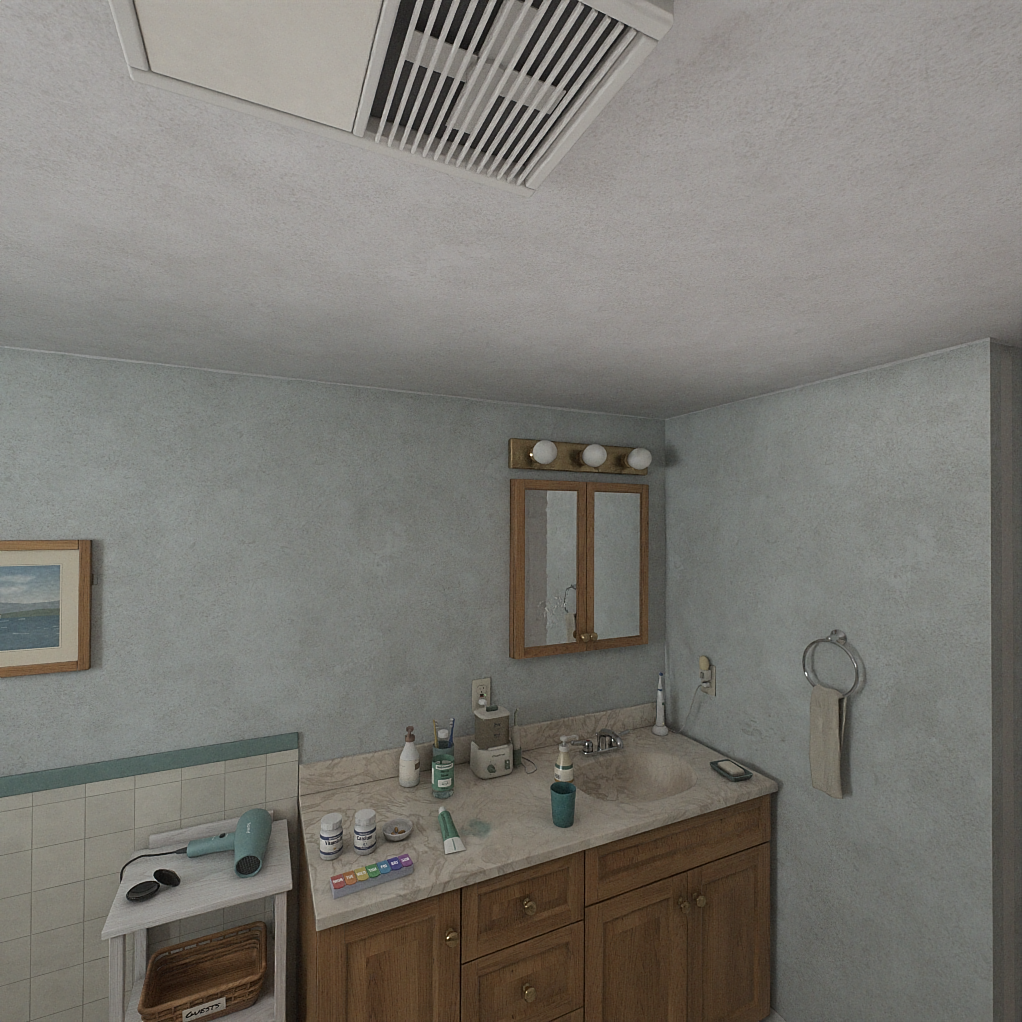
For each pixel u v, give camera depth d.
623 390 1.760
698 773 1.763
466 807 1.545
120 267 0.920
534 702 1.967
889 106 0.558
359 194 0.712
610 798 1.851
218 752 1.520
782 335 1.239
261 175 0.674
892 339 1.263
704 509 2.040
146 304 1.077
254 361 1.458
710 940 1.609
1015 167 0.653
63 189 0.704
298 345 1.324
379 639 1.728
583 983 1.413
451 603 1.833
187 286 0.994
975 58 0.501
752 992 1.689
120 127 0.593
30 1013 1.343
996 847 1.241
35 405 1.361
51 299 1.055
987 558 1.245
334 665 1.668
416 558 1.782
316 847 1.352
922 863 1.362
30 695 1.353
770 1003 1.761
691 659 2.095
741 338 1.261
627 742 2.007
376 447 1.728
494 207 0.740
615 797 1.859
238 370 1.545
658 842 1.531
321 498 1.655
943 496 1.326
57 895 1.367
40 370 1.366
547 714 1.990
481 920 1.299
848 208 0.739
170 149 0.628
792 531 1.702
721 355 1.389
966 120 0.577
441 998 1.247
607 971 1.454
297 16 0.432
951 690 1.308
